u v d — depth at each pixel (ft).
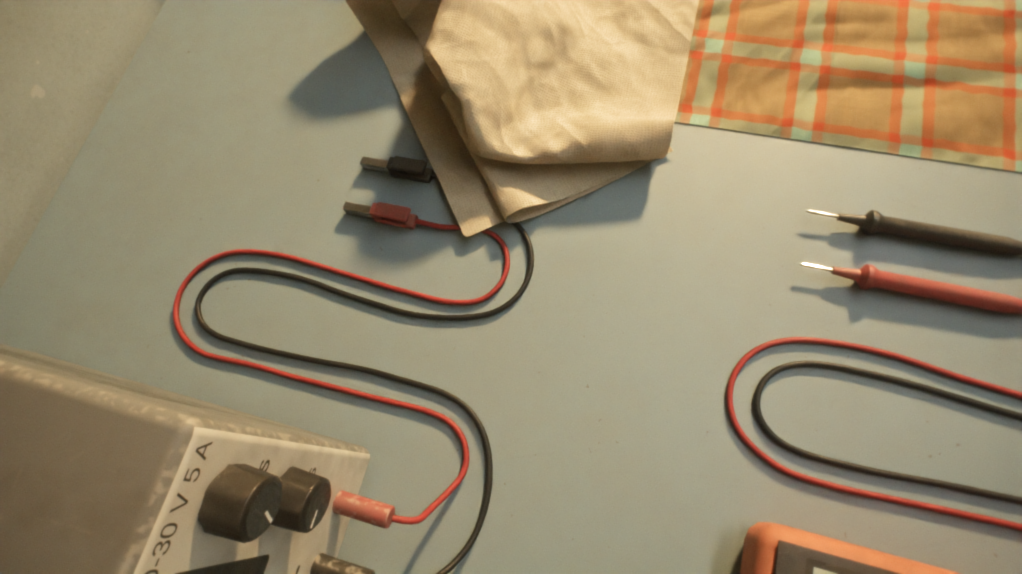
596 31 1.349
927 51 1.237
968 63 1.216
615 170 1.223
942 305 1.057
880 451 0.987
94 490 0.570
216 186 1.350
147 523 0.558
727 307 1.104
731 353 1.074
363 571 0.907
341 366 1.149
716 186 1.193
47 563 0.551
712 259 1.141
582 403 1.076
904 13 1.277
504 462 1.057
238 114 1.417
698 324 1.100
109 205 1.370
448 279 1.196
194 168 1.377
